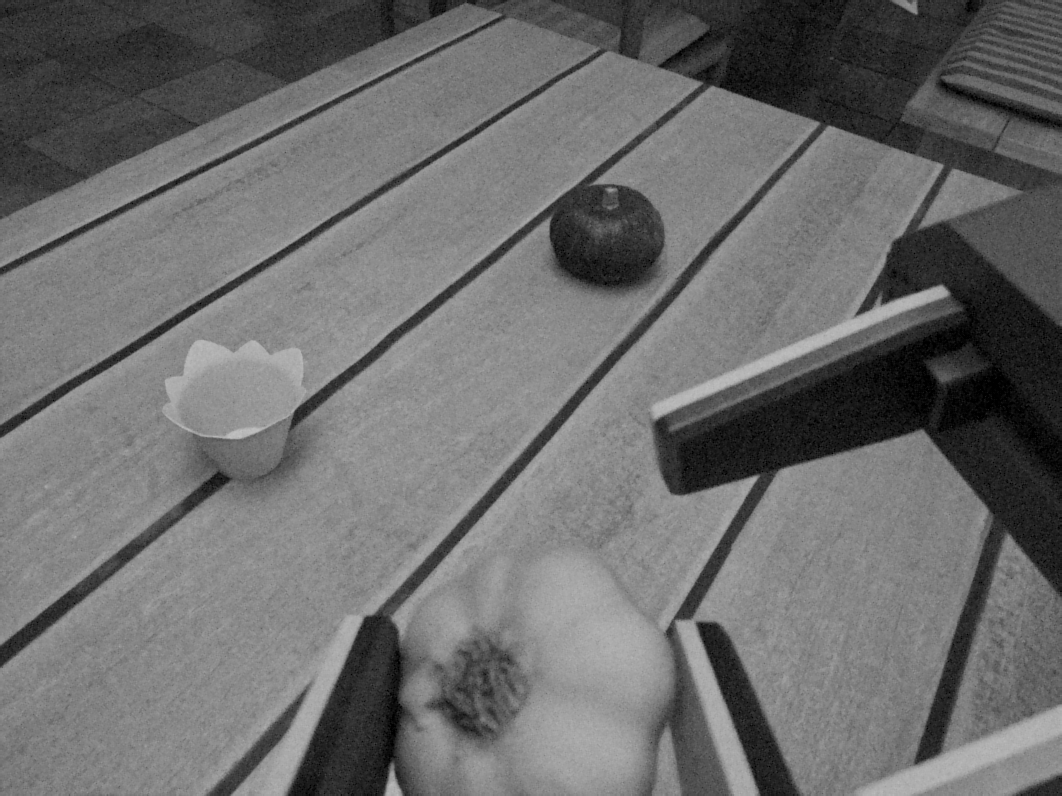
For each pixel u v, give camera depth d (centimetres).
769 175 69.7
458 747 13.3
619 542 42.4
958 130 152.2
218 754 33.6
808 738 36.0
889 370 16.5
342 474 44.0
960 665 39.1
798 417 16.8
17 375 47.1
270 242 57.6
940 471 47.7
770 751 11.2
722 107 77.8
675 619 39.6
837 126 246.7
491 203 63.3
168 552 39.9
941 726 36.9
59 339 49.4
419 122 71.1
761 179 69.1
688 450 16.6
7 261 54.0
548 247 59.9
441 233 60.0
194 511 41.7
